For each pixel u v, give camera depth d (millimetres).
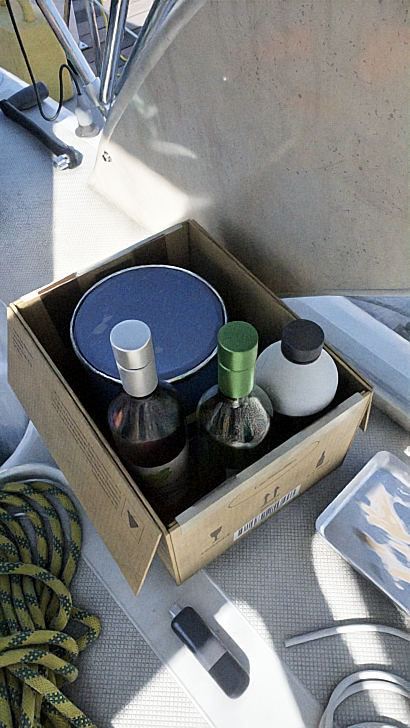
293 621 576
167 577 605
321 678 546
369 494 649
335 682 543
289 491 610
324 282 611
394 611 580
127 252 664
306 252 597
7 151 1093
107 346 597
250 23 431
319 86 420
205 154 619
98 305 633
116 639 569
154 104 630
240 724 524
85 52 3009
